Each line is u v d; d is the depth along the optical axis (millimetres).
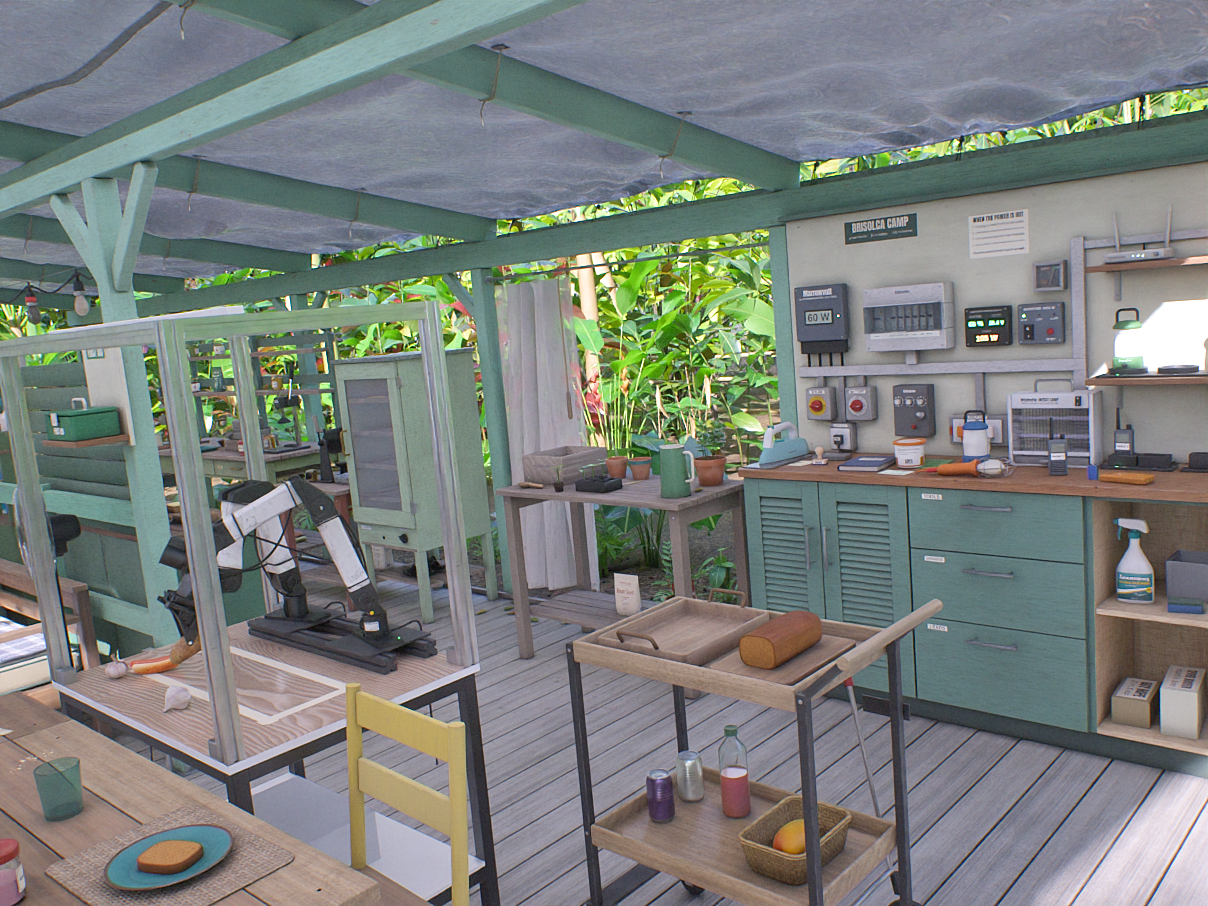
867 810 3076
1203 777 3086
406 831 2733
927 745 3469
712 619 2528
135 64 2968
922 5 2470
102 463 4036
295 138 3744
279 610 2931
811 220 4082
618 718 3933
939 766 3313
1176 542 3379
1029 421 3513
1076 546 3177
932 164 3917
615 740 3735
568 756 3637
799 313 4118
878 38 2669
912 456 3645
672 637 2420
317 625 2895
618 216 5002
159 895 1555
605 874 2858
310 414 6841
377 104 3340
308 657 2661
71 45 2822
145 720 2315
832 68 3020
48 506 4349
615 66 3027
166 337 1906
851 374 4048
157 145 3135
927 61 2836
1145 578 3178
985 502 3350
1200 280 3204
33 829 1819
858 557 3711
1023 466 3512
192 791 1916
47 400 4322
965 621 3466
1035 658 3324
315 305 6624
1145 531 3168
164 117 3077
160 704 2410
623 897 2511
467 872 1881
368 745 3891
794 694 1973
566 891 2791
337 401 6489
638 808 2555
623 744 3695
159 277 7926
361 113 3456
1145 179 3260
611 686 4271
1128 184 3295
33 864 1693
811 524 3815
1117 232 3313
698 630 2454
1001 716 3489
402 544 5422
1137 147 3278
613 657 2289
